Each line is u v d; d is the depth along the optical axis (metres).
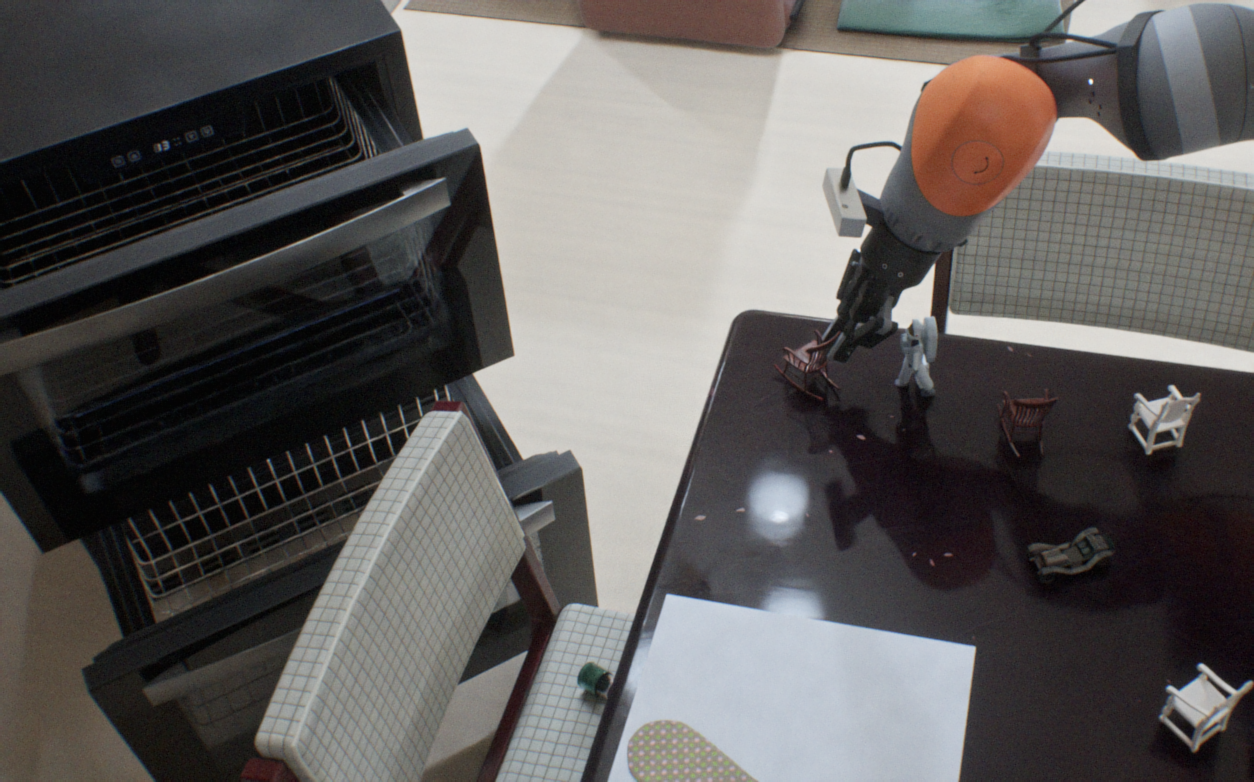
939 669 1.334
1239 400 1.553
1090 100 1.375
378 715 1.357
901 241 1.442
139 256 1.445
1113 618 1.364
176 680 1.572
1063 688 1.313
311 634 1.312
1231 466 1.489
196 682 1.591
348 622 1.321
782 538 1.453
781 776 1.265
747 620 1.384
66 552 2.225
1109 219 1.756
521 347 2.498
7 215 2.134
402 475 1.442
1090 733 1.279
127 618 1.699
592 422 2.362
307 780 1.258
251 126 2.207
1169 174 1.716
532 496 1.722
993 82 1.318
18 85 1.611
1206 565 1.402
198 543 2.090
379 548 1.374
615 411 2.377
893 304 1.473
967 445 1.528
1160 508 1.455
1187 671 1.319
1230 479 1.476
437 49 3.194
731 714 1.312
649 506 2.229
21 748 1.982
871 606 1.388
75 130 1.563
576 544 1.852
